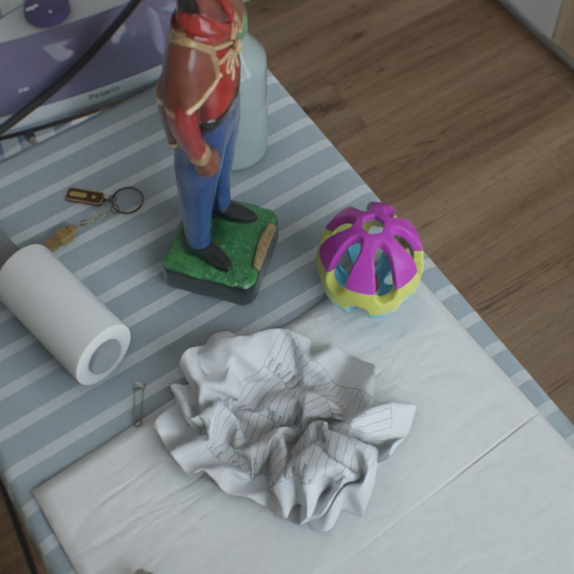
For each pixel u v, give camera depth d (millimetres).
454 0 2322
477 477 709
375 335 772
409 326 777
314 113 2122
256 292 785
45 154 873
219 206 791
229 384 720
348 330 774
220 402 713
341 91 2158
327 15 2290
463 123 2111
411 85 2170
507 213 1980
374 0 2319
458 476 710
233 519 691
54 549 679
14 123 868
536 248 1933
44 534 686
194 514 692
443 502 699
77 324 717
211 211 743
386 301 736
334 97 2148
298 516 692
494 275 1897
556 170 2042
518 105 2141
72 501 696
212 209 744
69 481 704
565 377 1778
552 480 708
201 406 719
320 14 2291
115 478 705
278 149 879
